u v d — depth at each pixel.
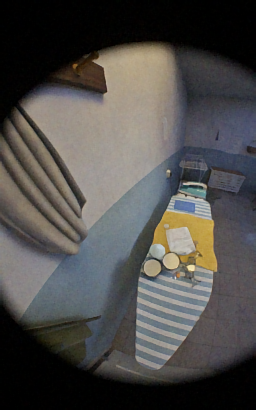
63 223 0.156
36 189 0.102
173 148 1.196
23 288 0.101
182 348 0.505
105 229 0.366
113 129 0.262
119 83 0.186
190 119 1.874
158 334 0.229
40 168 0.098
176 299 0.327
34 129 0.072
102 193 0.313
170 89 0.560
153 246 0.387
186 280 0.384
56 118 0.111
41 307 0.127
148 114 0.416
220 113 1.520
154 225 1.131
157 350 0.185
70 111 0.127
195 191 0.850
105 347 0.437
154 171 0.735
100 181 0.290
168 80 0.467
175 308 0.301
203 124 1.858
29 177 0.089
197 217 0.678
